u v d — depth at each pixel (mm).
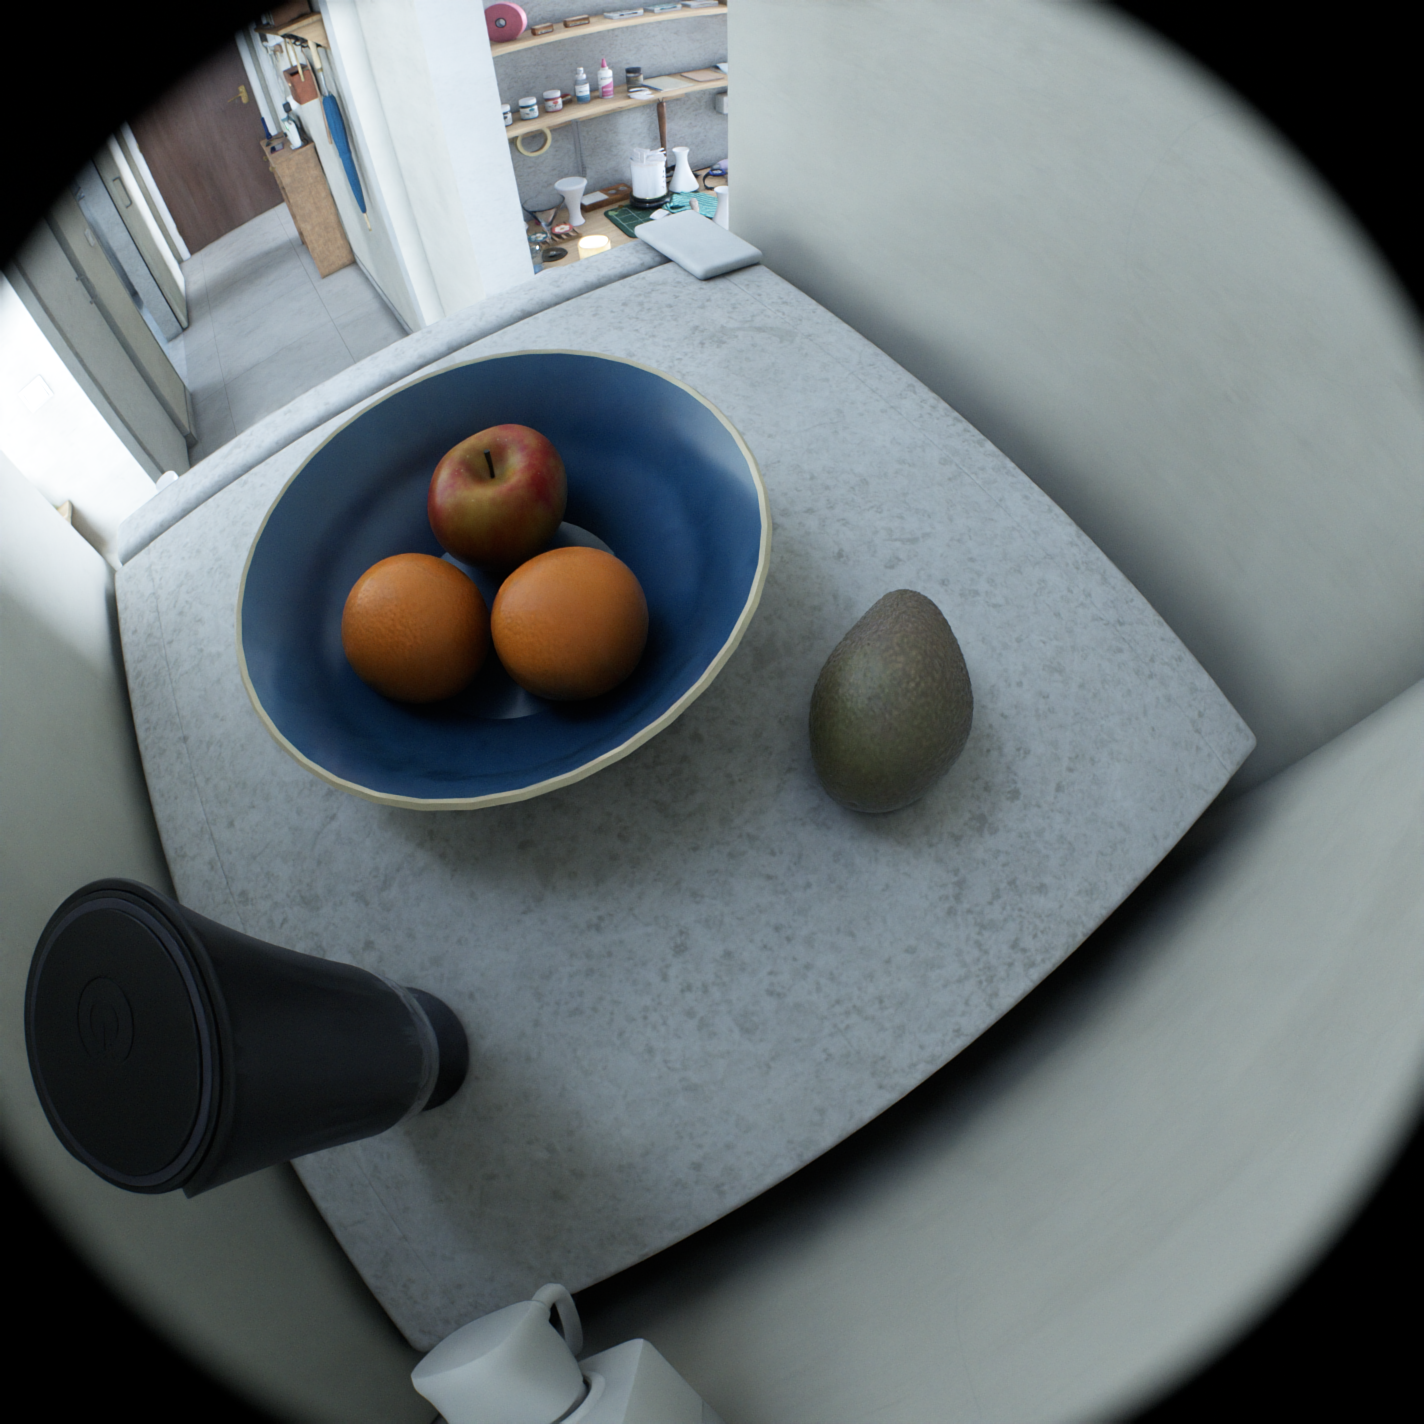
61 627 318
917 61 286
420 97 944
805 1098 276
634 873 317
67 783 269
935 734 275
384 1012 210
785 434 416
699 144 1759
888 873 314
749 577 291
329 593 341
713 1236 344
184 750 345
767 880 314
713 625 303
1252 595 332
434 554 378
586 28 1129
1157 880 418
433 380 347
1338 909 172
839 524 388
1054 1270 130
